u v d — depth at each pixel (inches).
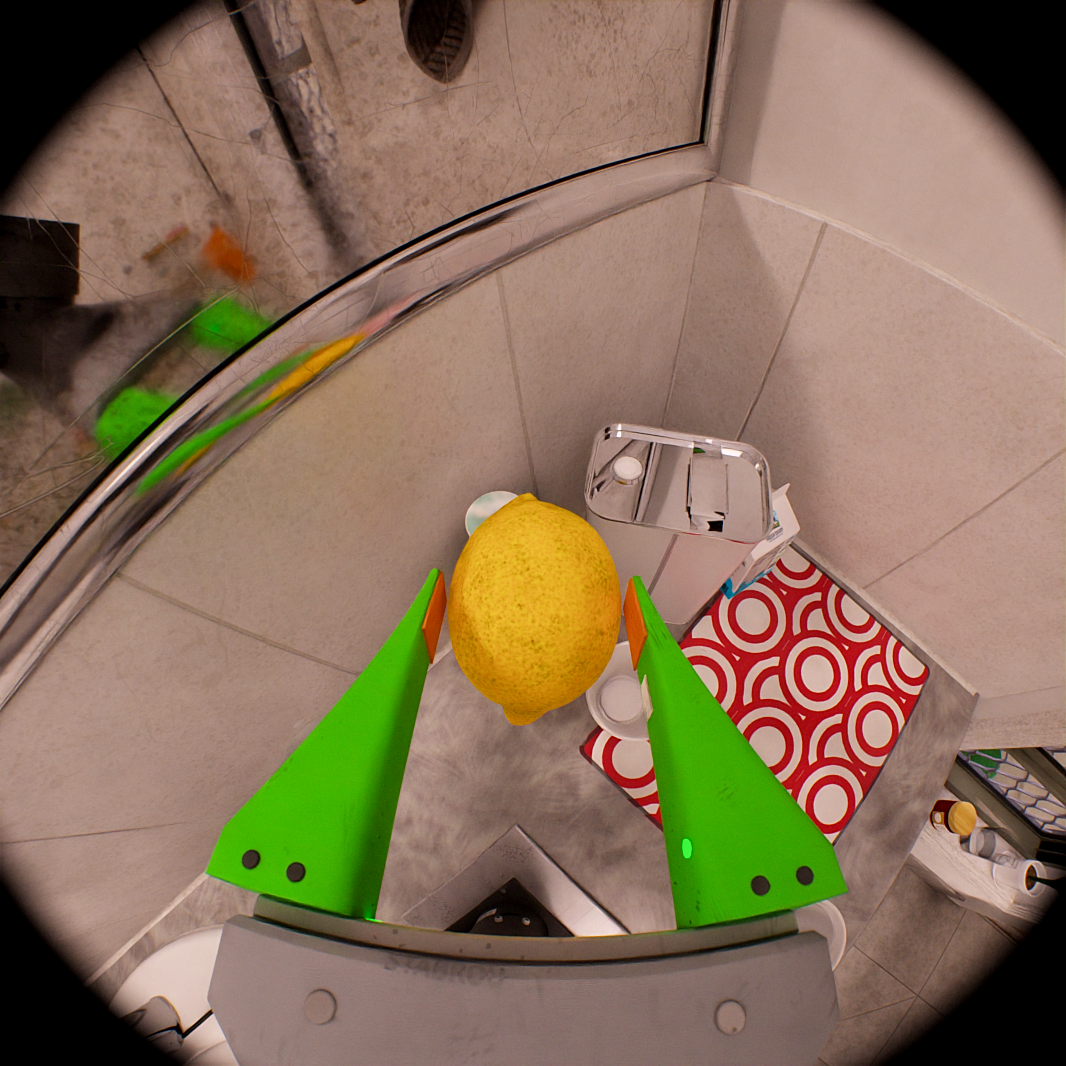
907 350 7.61
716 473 9.31
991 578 8.92
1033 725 9.37
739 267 9.75
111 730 5.26
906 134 4.60
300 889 2.40
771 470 14.52
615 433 10.38
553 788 12.66
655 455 9.95
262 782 10.85
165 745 6.62
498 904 10.42
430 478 8.71
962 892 22.12
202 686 6.76
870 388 9.17
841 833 10.38
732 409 14.02
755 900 2.41
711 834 2.97
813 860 2.61
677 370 14.73
